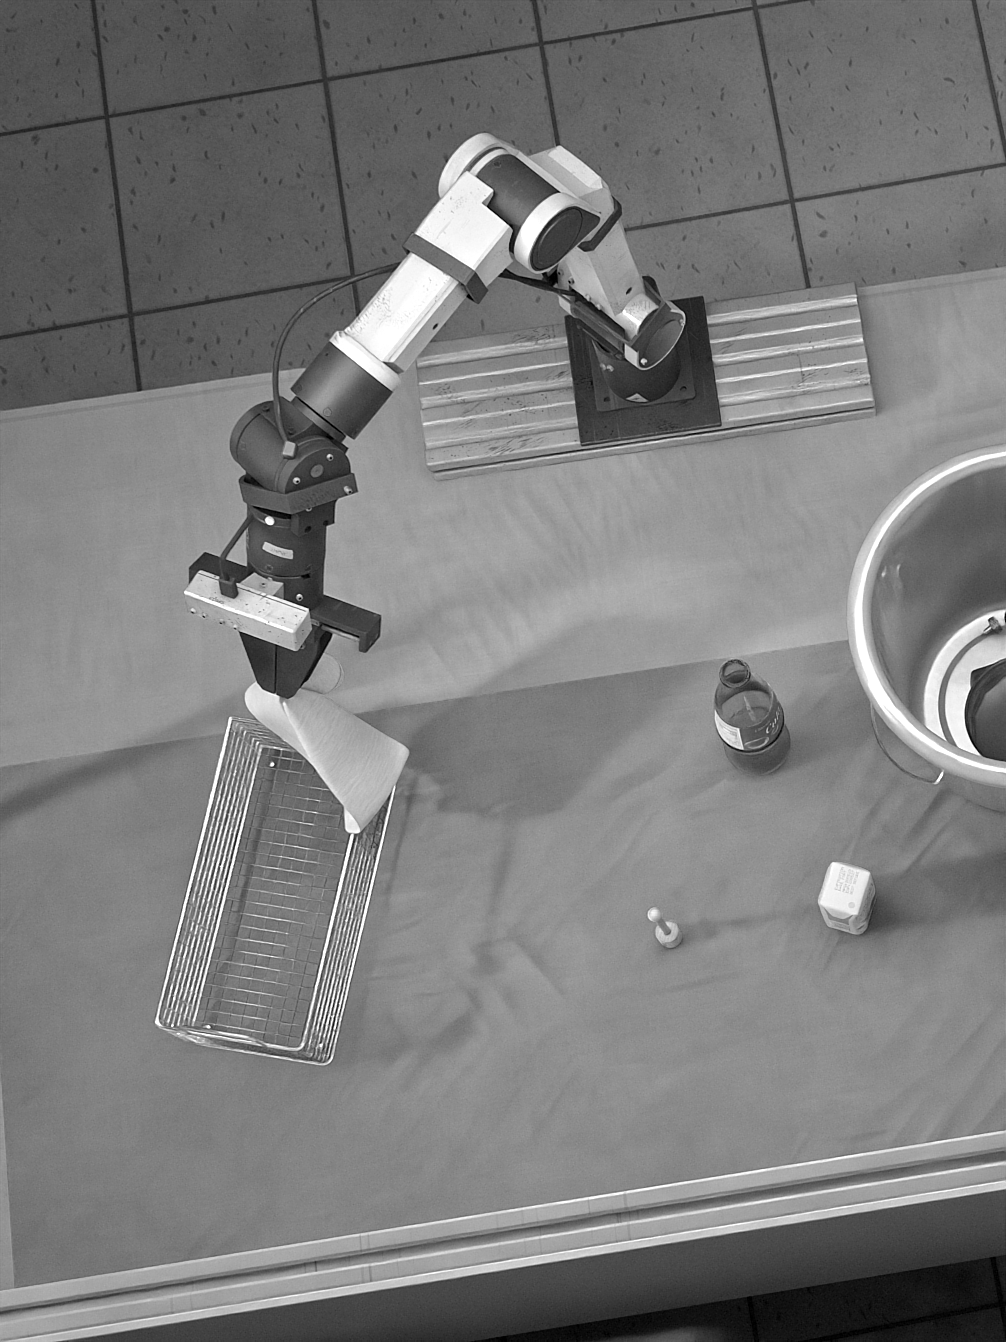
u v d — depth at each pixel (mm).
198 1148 2089
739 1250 1583
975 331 2275
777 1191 1472
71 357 3233
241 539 2221
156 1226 2073
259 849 2152
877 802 2166
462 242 1772
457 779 2168
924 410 2255
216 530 2223
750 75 3339
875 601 1950
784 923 2139
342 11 3358
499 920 2138
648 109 3325
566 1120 2097
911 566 2027
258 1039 1984
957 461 1953
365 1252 1461
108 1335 1449
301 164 3302
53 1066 2105
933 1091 2105
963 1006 2123
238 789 2165
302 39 3347
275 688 1922
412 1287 1462
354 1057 2109
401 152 3308
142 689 2187
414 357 1797
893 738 2180
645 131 3318
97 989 2121
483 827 2158
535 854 2152
